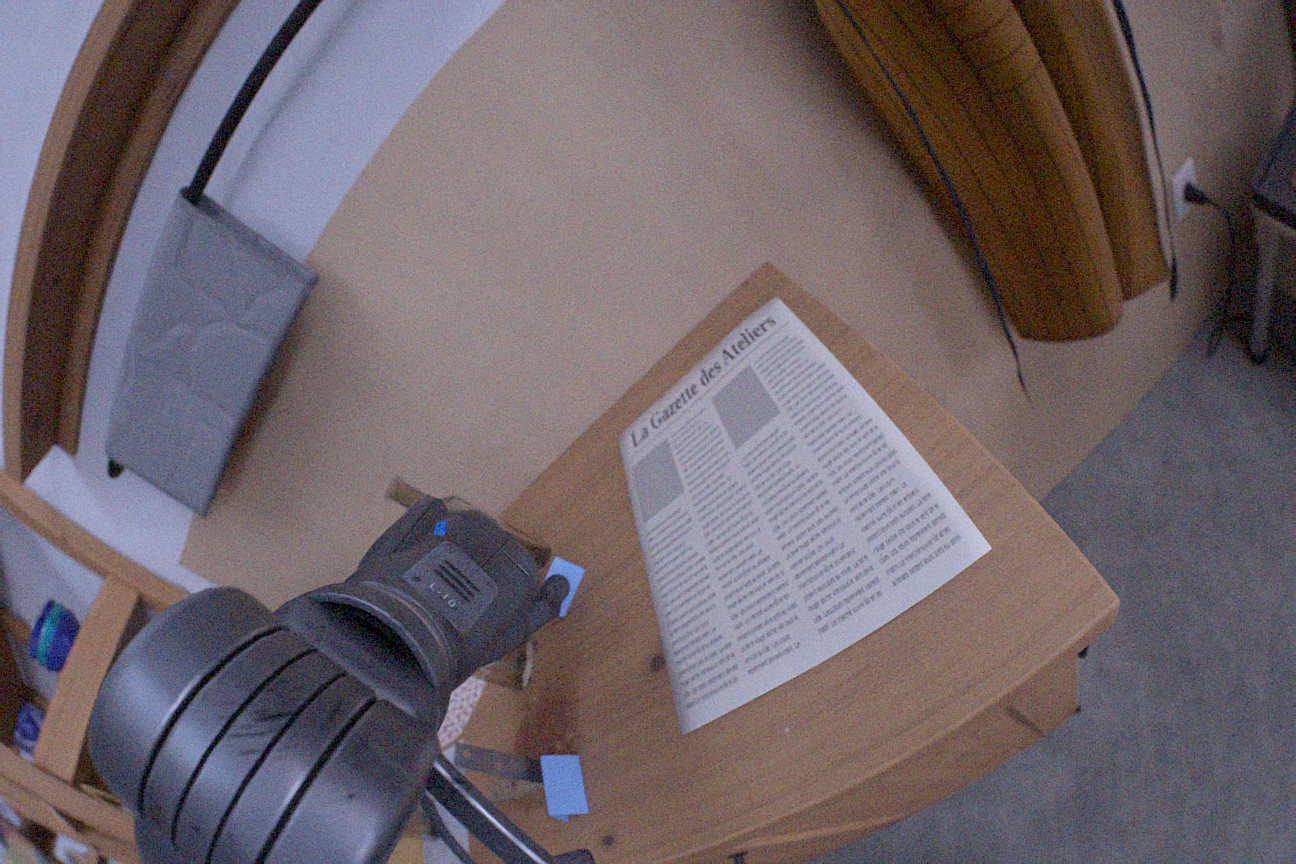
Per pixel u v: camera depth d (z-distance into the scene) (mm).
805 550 270
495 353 465
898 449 258
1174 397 669
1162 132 397
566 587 309
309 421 462
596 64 330
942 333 546
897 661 206
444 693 147
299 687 87
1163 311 602
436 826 117
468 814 132
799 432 315
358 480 517
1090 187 328
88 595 529
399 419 484
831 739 207
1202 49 299
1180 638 507
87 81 153
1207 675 437
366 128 322
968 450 231
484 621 205
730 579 296
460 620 190
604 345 482
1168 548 588
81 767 406
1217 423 576
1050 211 359
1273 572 398
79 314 307
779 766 216
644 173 392
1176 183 439
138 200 286
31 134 190
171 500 474
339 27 266
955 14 257
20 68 139
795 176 412
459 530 235
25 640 510
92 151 206
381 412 475
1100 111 280
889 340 539
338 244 371
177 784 58
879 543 239
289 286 318
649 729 282
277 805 66
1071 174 317
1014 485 204
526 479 560
